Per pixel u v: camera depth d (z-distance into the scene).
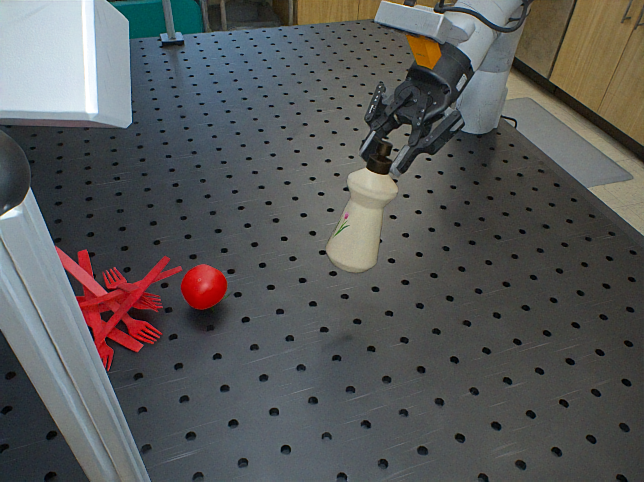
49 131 1.097
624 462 0.613
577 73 2.779
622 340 0.747
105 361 0.675
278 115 1.189
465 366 0.703
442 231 0.910
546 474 0.598
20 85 0.110
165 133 1.110
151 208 0.923
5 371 0.669
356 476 0.588
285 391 0.664
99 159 1.028
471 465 0.603
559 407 0.663
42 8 0.108
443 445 0.619
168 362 0.688
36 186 0.956
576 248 0.891
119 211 0.921
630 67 2.471
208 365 0.688
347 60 1.429
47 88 0.110
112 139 1.084
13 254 0.151
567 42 2.805
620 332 0.758
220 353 0.702
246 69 1.360
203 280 0.713
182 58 1.394
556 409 0.661
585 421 0.650
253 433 0.620
